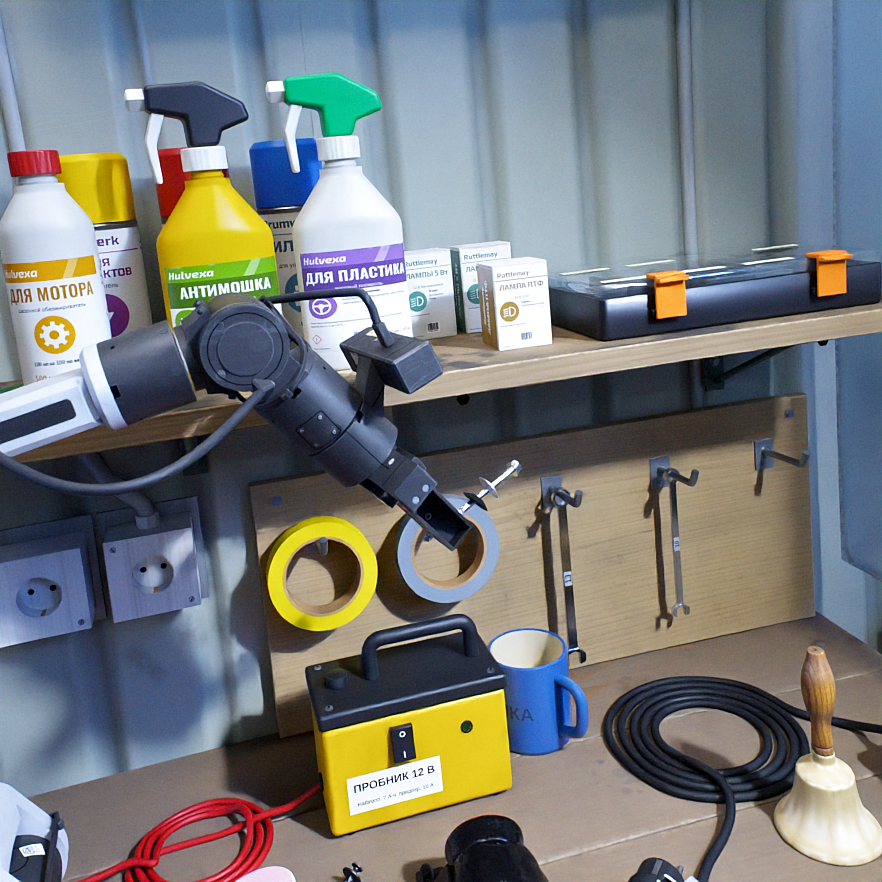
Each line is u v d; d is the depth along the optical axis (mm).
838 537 1159
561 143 995
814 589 1160
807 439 1105
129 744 969
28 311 705
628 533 1062
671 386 1071
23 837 655
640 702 994
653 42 1005
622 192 1021
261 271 762
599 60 995
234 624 979
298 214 834
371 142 953
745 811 829
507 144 980
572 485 1036
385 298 781
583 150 1015
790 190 1077
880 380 1145
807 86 1059
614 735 945
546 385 1031
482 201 992
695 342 795
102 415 585
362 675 870
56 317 706
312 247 764
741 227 1064
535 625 1048
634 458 1051
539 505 1029
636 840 805
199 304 628
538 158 991
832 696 771
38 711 941
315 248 763
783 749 894
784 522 1113
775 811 818
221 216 744
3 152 869
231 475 955
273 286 772
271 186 831
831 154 1080
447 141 963
